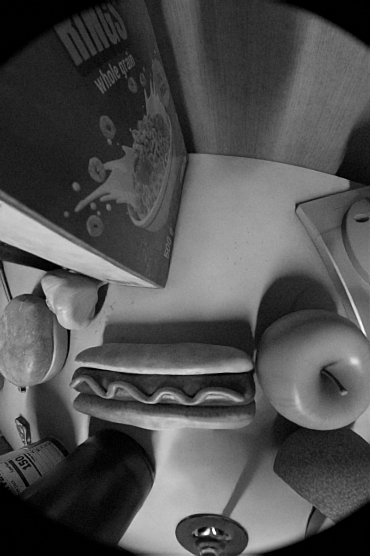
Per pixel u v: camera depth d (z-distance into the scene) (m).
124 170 0.080
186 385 0.093
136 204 0.097
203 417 0.083
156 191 0.122
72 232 0.055
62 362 0.150
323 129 0.146
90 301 0.145
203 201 0.180
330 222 0.132
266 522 0.074
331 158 0.176
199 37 0.096
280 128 0.170
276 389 0.070
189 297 0.152
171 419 0.085
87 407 0.095
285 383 0.066
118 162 0.074
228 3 0.062
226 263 0.155
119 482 0.077
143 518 0.090
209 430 0.115
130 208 0.091
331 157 0.174
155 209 0.124
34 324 0.131
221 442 0.110
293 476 0.058
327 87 0.103
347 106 0.109
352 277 0.115
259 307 0.138
